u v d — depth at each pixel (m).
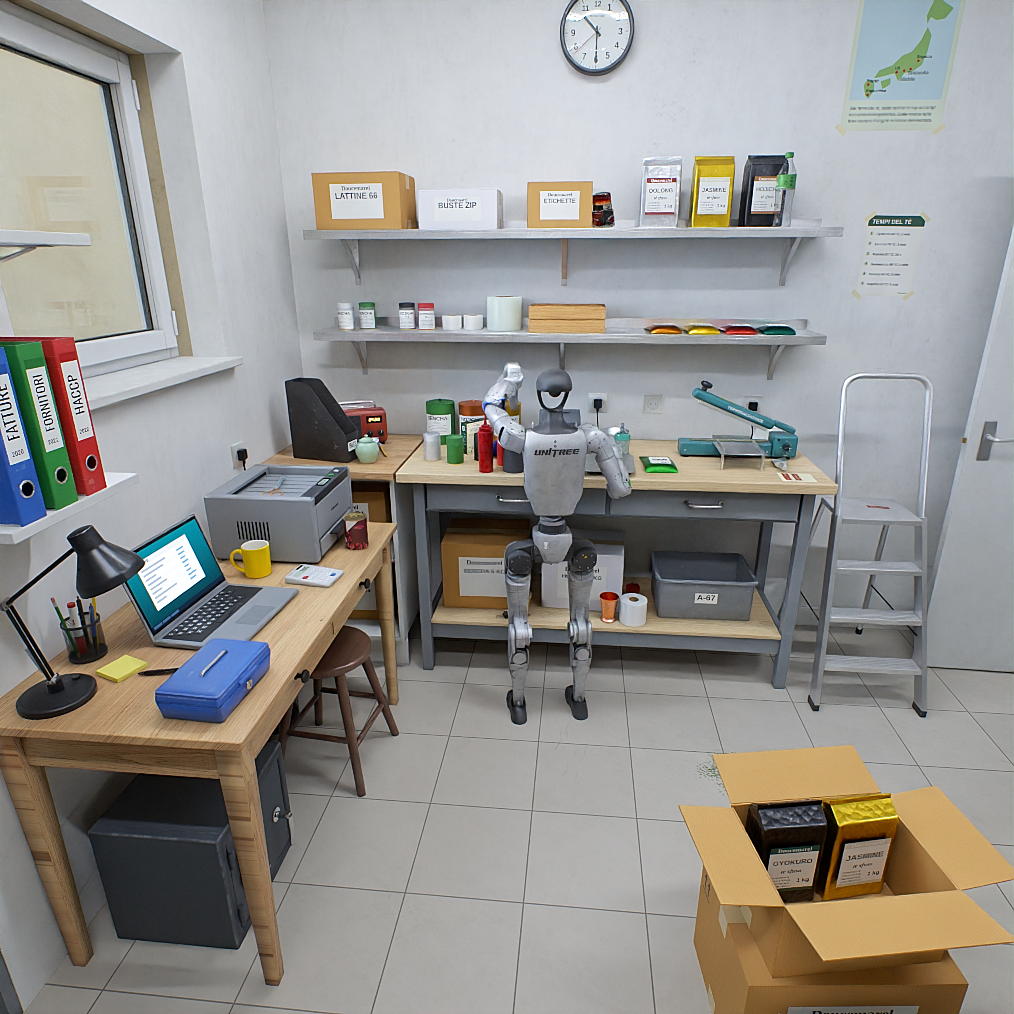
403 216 2.573
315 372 3.041
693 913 1.810
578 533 3.000
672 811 2.144
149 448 1.971
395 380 3.018
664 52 2.494
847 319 2.749
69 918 1.614
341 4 2.540
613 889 1.879
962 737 2.474
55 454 1.281
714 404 2.654
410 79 2.604
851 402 2.860
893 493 2.976
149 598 1.682
